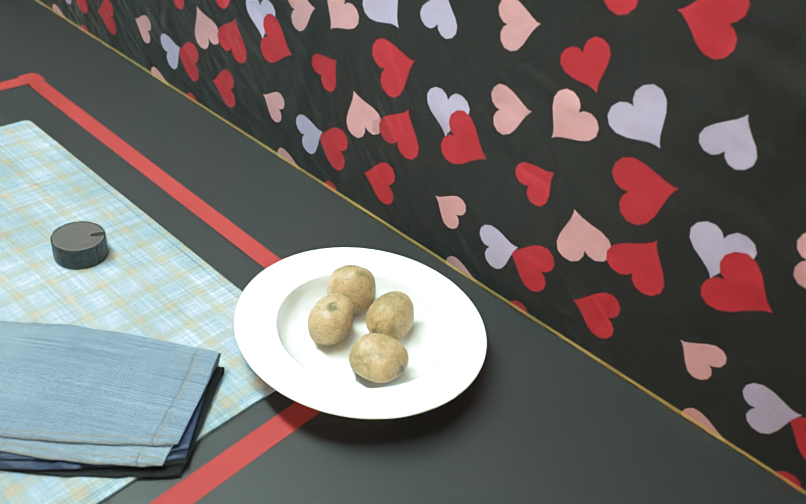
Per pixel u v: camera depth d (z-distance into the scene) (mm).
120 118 970
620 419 662
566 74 614
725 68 525
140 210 813
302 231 825
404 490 576
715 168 559
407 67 732
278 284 694
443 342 674
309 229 829
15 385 588
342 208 870
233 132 978
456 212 767
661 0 536
